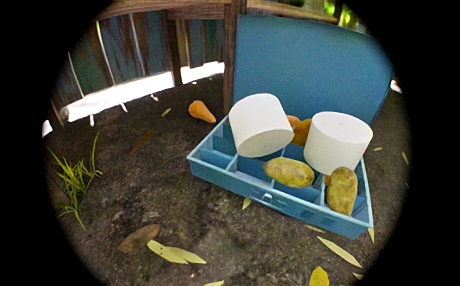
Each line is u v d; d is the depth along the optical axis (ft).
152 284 0.831
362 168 1.245
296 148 1.497
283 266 0.924
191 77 3.392
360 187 1.180
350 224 0.951
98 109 2.351
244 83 1.714
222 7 1.495
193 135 1.883
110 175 1.416
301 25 1.207
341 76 1.281
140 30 2.201
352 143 0.960
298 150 1.500
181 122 2.085
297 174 1.036
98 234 1.017
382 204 1.214
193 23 2.693
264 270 0.910
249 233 1.081
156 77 3.416
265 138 1.126
